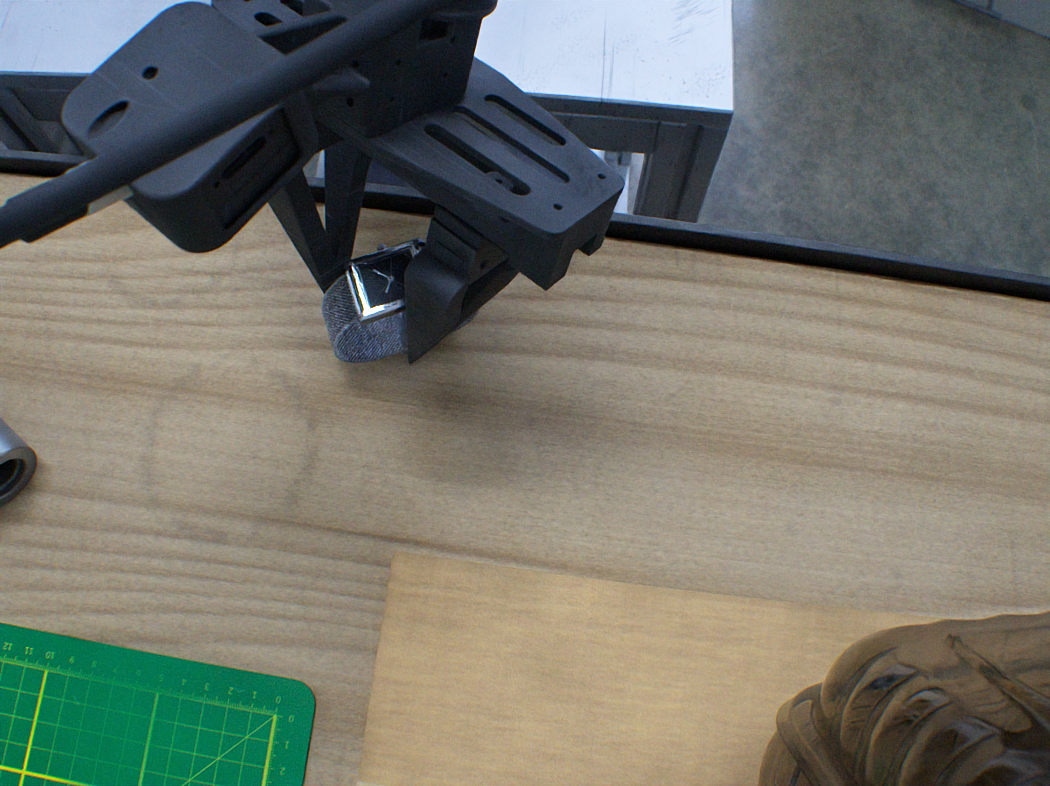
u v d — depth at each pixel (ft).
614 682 1.135
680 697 1.130
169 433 1.242
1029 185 4.971
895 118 5.089
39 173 1.374
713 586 1.187
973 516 1.219
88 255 1.326
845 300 1.318
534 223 0.825
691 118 1.629
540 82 1.612
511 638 1.151
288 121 0.681
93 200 0.533
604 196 0.882
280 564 1.188
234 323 1.294
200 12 0.689
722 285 1.322
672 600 1.168
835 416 1.262
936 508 1.222
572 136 0.937
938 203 4.917
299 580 1.182
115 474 1.222
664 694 1.131
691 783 1.097
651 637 1.153
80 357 1.275
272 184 0.712
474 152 0.879
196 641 1.155
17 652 1.134
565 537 1.206
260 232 1.340
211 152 0.638
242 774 1.095
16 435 1.177
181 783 1.089
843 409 1.265
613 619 1.160
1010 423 1.262
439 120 0.892
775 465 1.239
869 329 1.304
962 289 1.327
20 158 1.336
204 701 1.122
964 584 1.190
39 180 1.367
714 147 1.710
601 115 1.646
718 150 1.718
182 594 1.173
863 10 5.337
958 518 1.218
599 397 1.266
